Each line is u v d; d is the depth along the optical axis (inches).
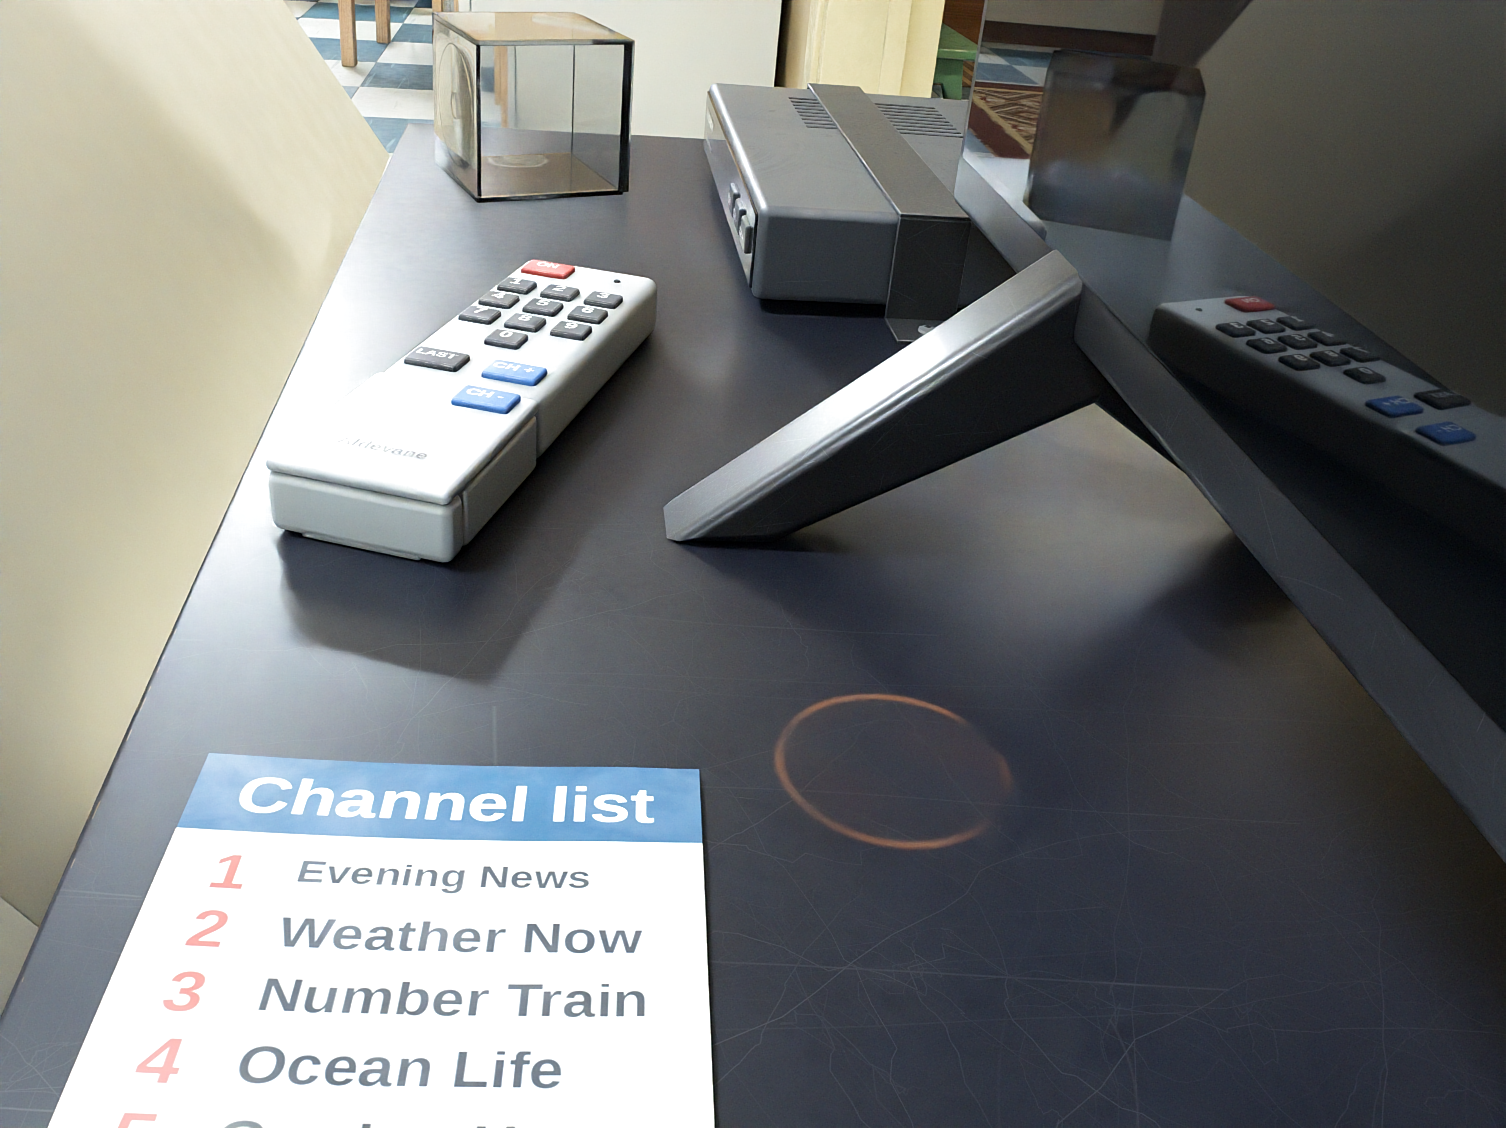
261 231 26.08
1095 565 15.24
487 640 12.93
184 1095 8.27
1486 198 7.54
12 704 13.45
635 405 17.91
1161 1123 8.79
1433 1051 9.48
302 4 159.30
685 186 27.43
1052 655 13.56
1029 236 15.32
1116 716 12.74
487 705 12.06
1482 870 11.24
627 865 10.37
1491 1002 9.93
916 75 71.29
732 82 82.77
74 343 17.81
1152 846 11.18
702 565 14.49
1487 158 7.53
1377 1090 9.15
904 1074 8.97
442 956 9.46
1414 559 8.19
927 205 21.07
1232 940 10.30
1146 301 12.13
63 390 17.03
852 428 14.33
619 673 12.66
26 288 17.34
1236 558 15.68
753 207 20.99
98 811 10.43
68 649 14.69
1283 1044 9.44
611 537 14.84
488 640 12.93
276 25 33.74
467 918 9.79
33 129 19.50
